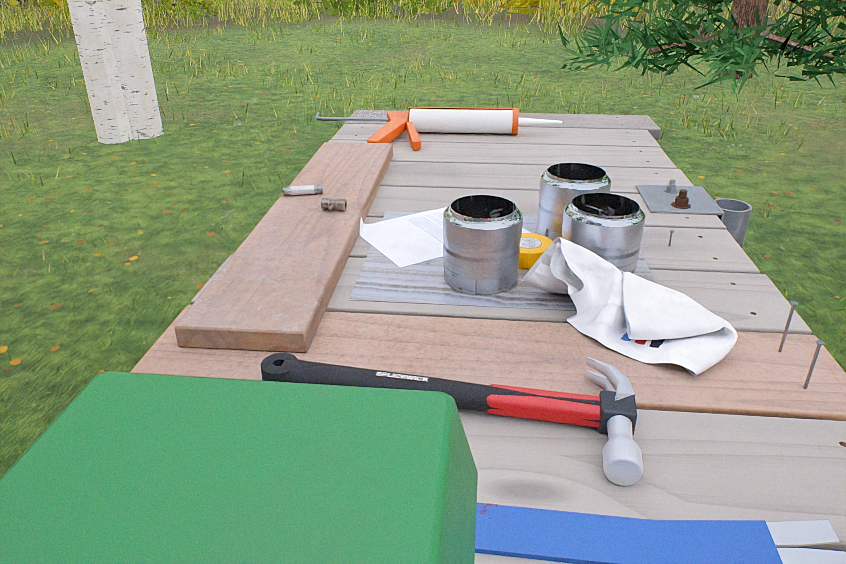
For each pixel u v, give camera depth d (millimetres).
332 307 722
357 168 1091
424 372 610
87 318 2236
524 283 767
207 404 275
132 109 4085
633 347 640
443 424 263
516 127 1342
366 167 1096
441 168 1169
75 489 232
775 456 506
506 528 441
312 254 788
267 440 255
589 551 423
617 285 683
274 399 278
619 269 733
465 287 742
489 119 1344
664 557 418
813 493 471
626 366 616
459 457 270
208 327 638
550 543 429
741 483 481
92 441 255
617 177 1118
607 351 639
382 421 264
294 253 790
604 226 708
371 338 664
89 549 208
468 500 275
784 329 625
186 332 641
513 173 1141
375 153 1170
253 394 281
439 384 554
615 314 664
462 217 714
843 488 475
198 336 642
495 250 715
